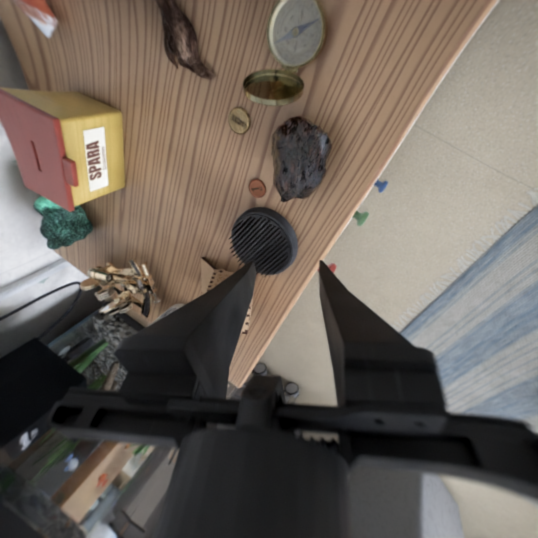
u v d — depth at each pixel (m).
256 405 0.094
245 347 0.469
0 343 0.638
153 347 0.113
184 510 0.081
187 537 0.077
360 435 0.112
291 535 0.075
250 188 0.330
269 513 0.077
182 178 0.367
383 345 0.103
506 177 0.870
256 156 0.311
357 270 1.216
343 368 0.105
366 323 0.115
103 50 0.331
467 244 0.998
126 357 0.119
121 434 0.118
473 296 1.063
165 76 0.313
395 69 0.229
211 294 0.145
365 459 0.104
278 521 0.076
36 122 0.306
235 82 0.286
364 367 0.104
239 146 0.315
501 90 0.796
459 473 0.102
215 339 0.137
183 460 0.094
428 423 0.096
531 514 1.419
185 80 0.306
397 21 0.217
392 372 0.102
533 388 1.128
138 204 0.421
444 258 1.051
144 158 0.378
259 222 0.331
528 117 0.800
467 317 1.107
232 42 0.270
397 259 1.124
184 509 0.082
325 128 0.270
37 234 0.559
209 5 0.264
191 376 0.123
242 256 0.352
